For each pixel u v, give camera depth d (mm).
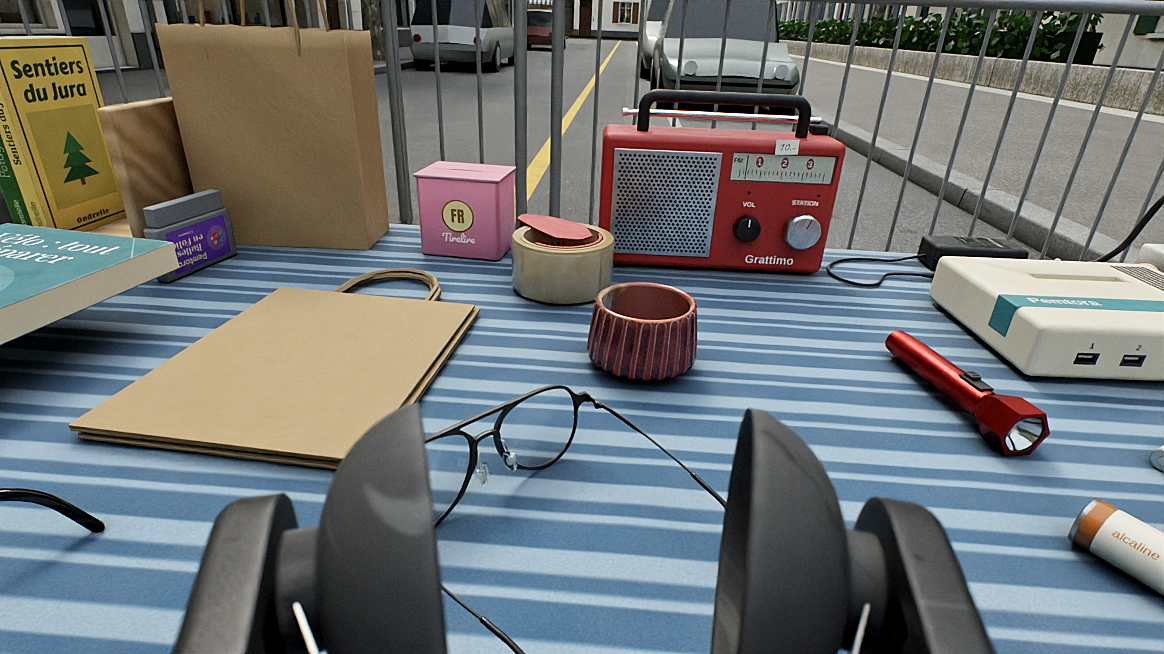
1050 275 568
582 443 390
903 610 64
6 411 397
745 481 96
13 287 407
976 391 419
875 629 70
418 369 441
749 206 638
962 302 562
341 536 63
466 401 428
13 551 296
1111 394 470
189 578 286
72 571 287
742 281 654
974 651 56
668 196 634
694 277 659
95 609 269
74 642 255
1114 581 306
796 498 65
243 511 69
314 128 634
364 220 681
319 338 477
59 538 304
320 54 610
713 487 357
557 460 374
